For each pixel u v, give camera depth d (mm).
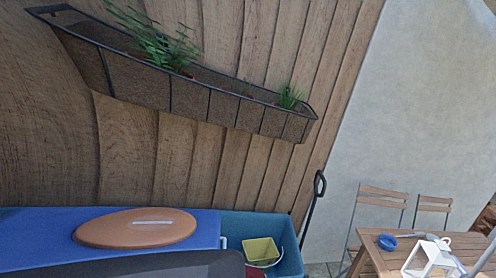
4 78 1022
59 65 1023
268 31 1118
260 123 1072
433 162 2015
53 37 997
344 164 1649
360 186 1659
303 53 1210
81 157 1147
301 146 1459
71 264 643
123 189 1235
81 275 621
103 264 646
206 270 682
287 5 1096
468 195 2501
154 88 893
